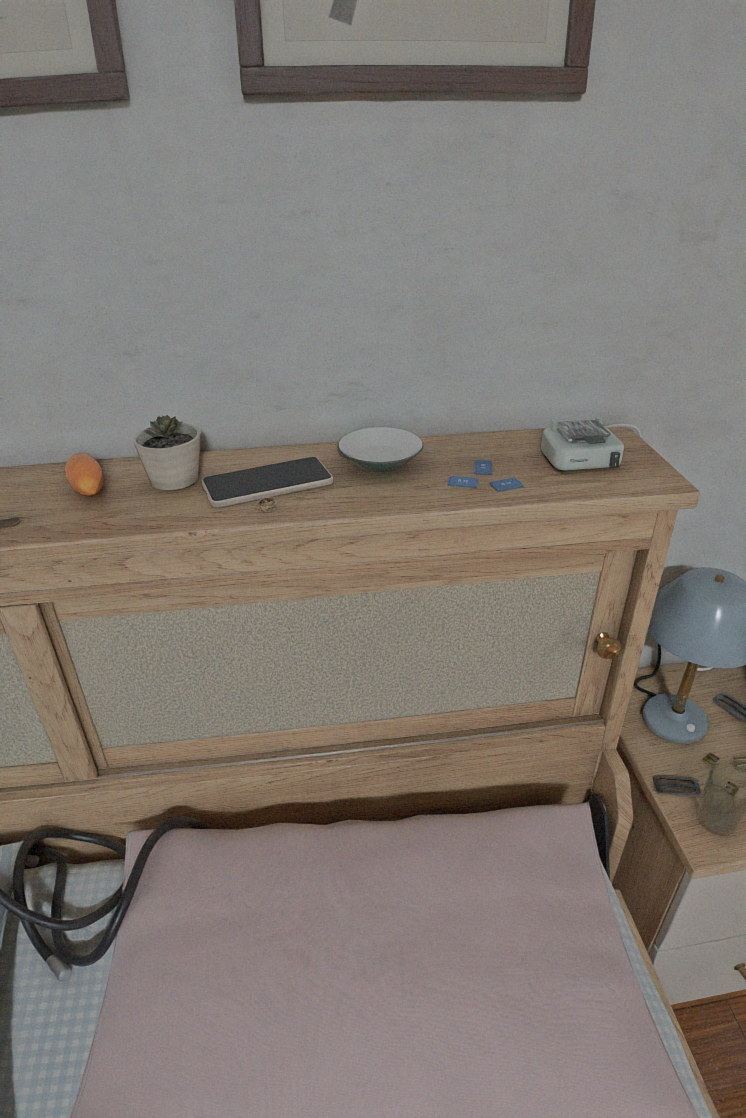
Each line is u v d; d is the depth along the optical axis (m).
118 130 0.732
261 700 0.971
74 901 0.947
